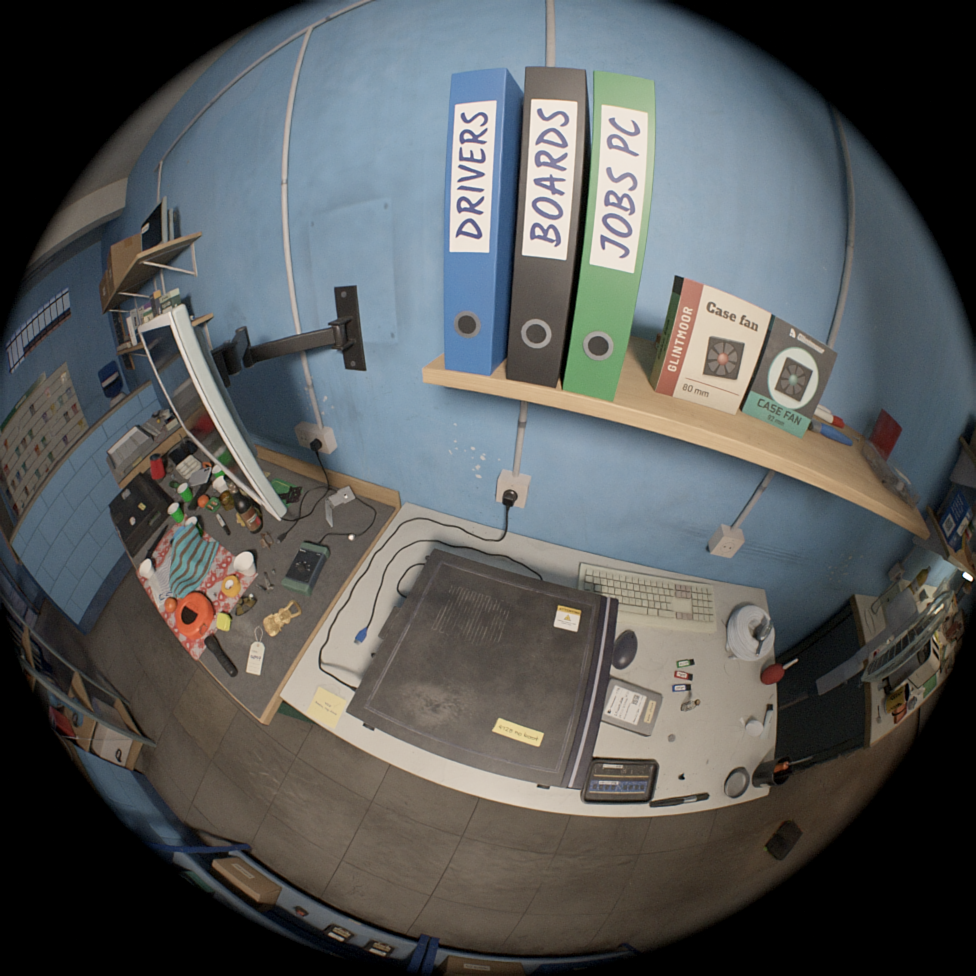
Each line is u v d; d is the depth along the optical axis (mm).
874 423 321
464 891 408
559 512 824
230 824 368
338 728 469
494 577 608
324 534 892
